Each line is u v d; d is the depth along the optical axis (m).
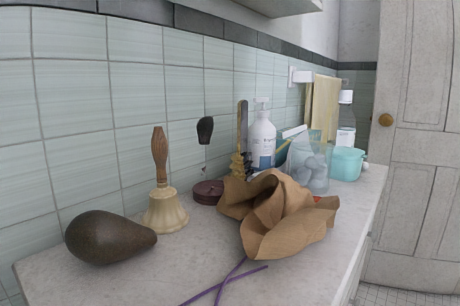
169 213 0.371
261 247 0.276
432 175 1.035
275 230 0.272
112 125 0.390
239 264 0.294
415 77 0.976
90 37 0.337
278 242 0.287
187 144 0.530
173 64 0.467
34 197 0.310
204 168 0.371
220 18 0.543
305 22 0.934
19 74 0.273
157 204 0.367
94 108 0.362
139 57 0.407
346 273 0.280
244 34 0.623
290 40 0.853
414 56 0.958
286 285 0.264
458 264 1.042
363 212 0.424
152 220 0.368
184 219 0.387
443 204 1.031
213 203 0.449
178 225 0.372
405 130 1.039
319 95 0.922
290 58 0.862
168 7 0.430
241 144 0.521
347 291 0.475
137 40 0.398
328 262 0.300
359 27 1.248
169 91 0.470
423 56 0.942
